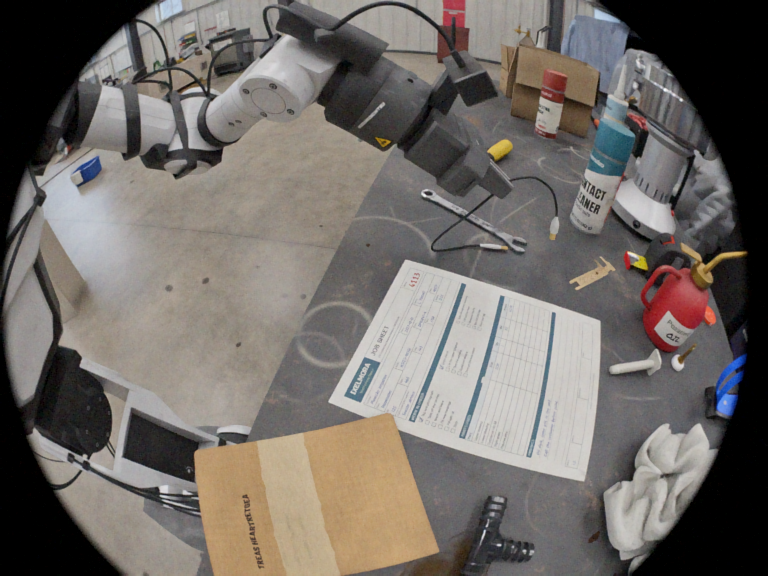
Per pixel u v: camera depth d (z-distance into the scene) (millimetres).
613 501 207
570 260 449
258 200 2089
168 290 1612
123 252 1868
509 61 971
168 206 2173
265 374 1299
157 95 4513
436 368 350
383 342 373
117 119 279
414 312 397
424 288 420
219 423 1158
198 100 374
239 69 5909
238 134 381
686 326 289
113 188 2607
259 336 1416
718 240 1273
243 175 2342
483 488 266
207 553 220
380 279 432
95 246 1965
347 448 295
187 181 2399
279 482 272
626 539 171
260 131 2941
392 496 264
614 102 462
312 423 316
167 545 802
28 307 187
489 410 316
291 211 1981
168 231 1960
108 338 1410
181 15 5445
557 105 659
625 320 375
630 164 708
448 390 333
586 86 652
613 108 473
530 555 200
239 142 2808
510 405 318
